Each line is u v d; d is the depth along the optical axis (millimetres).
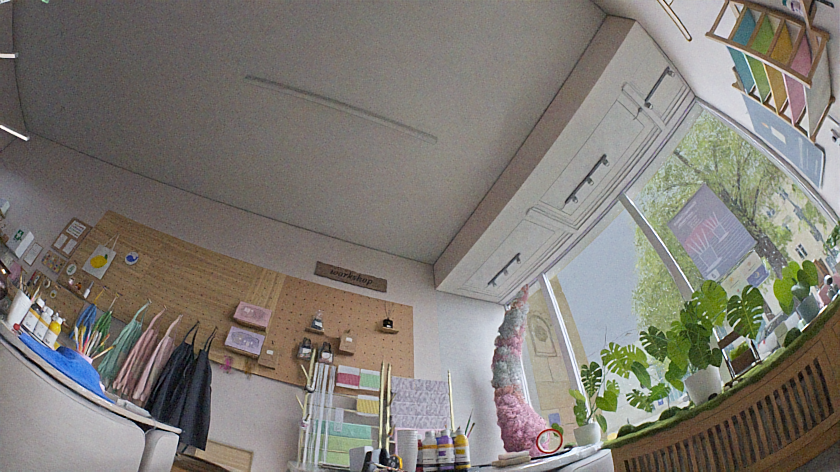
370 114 2686
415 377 2907
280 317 2728
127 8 1451
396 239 3926
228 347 2169
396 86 2519
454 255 3751
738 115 1268
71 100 1910
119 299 1871
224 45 2065
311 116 2693
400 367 2932
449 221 3710
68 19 1120
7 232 1084
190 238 2836
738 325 960
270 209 3522
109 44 1648
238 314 2457
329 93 2538
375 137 2890
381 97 2592
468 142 2938
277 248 3356
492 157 3060
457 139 2915
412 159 3080
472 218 3584
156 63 2012
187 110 2473
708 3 612
